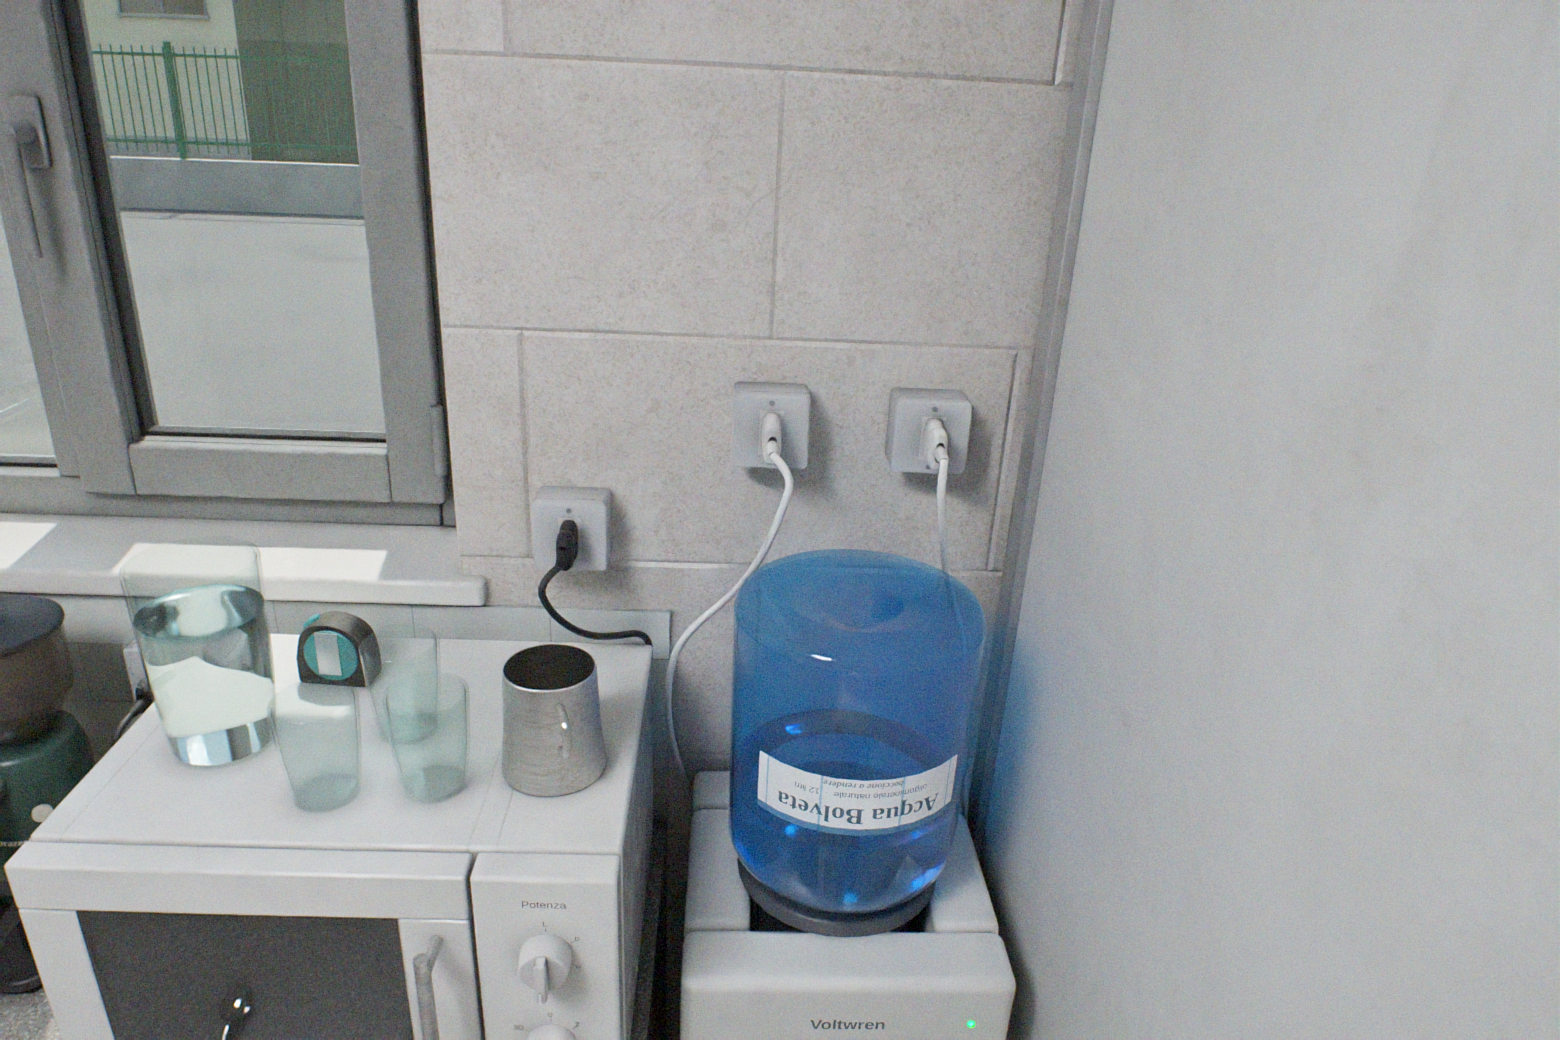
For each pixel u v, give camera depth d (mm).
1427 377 466
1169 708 729
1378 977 486
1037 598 1045
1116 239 857
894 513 1107
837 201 979
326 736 918
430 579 1102
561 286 1001
